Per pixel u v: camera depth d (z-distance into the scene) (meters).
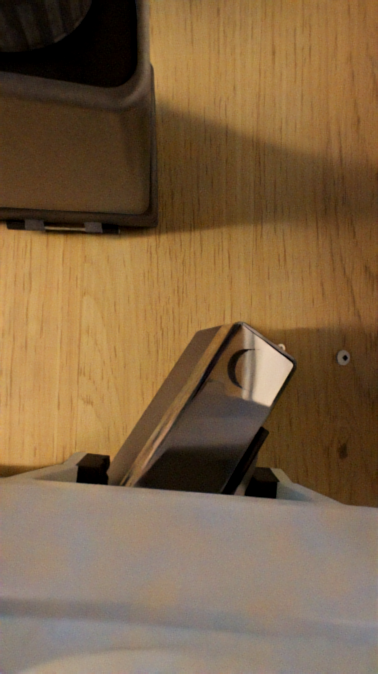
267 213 0.176
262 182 0.176
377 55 0.194
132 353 0.159
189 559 0.053
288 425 0.177
